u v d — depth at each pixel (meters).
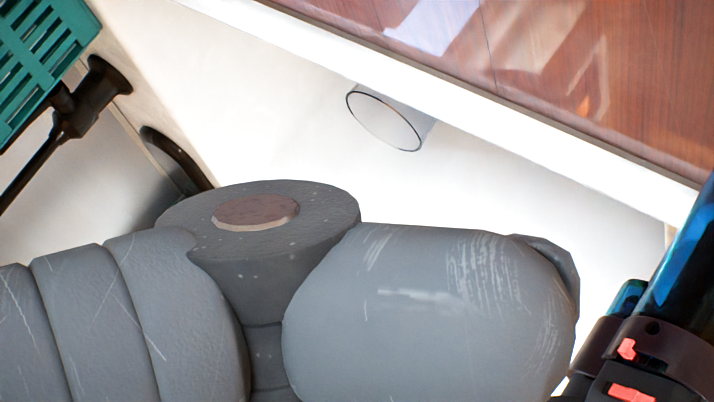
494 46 0.357
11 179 0.762
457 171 0.792
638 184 0.358
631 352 0.244
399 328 0.079
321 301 0.082
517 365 0.078
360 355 0.080
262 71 0.735
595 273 0.721
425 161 0.805
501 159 0.786
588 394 0.250
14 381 0.073
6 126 0.574
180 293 0.080
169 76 0.658
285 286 0.083
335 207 0.090
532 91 0.368
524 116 0.382
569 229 0.742
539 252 0.089
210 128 0.720
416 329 0.079
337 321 0.081
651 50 0.299
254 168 0.789
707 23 0.271
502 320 0.078
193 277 0.082
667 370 0.236
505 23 0.339
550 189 0.761
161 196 0.933
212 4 0.464
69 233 0.846
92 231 0.870
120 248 0.083
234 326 0.082
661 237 0.718
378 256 0.082
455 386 0.078
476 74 0.384
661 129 0.333
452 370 0.078
